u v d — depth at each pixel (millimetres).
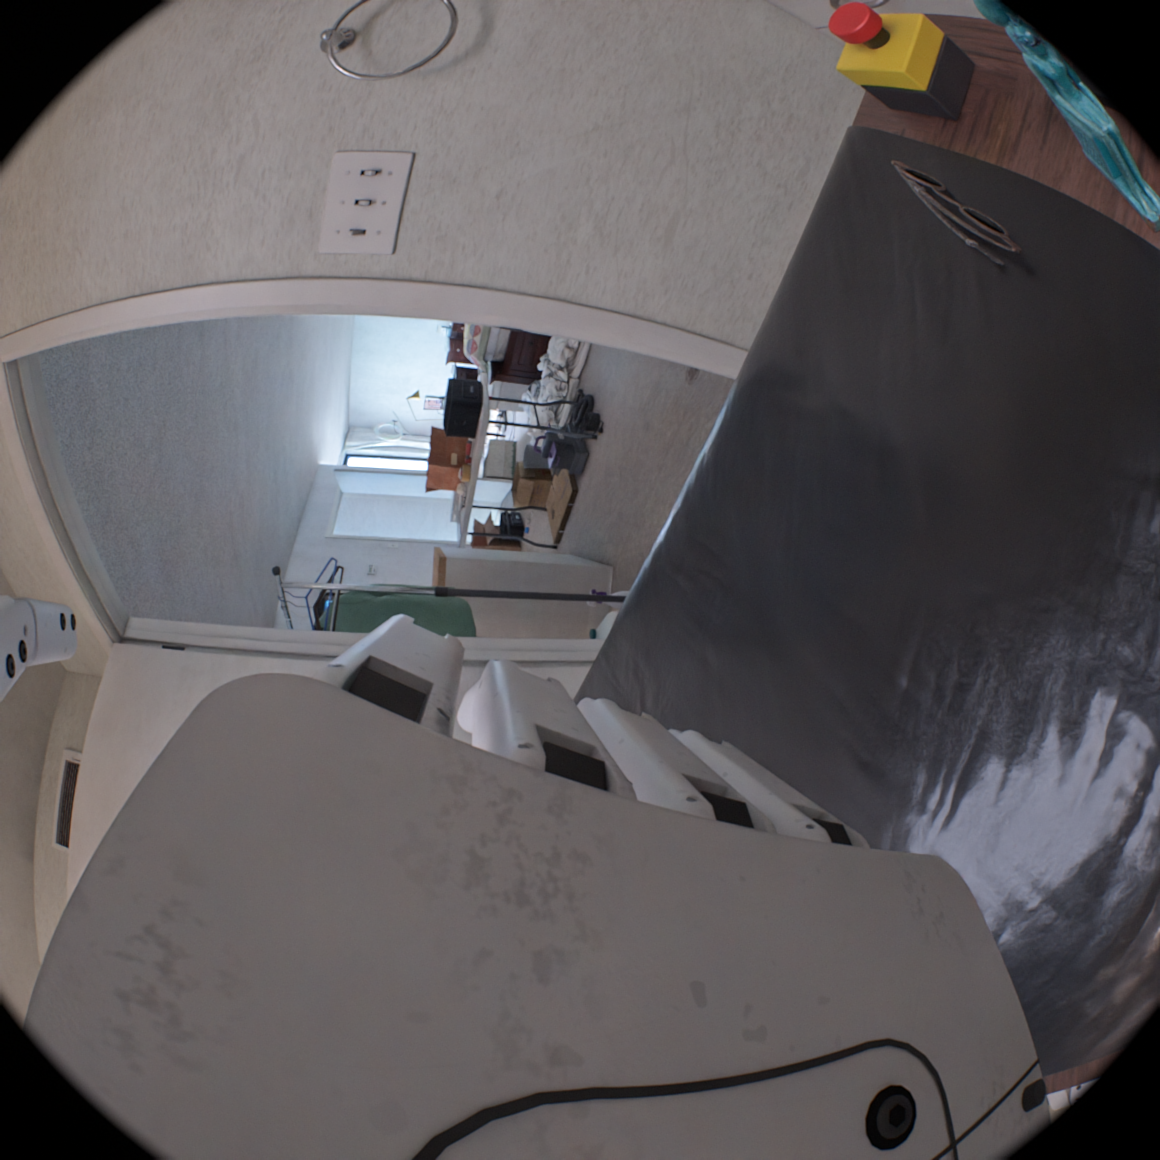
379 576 4874
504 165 482
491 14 280
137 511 1546
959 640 191
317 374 4816
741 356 766
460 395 2750
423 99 375
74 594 785
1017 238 122
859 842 55
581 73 381
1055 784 124
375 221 499
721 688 388
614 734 76
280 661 1151
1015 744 151
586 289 653
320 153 395
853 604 264
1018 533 159
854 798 244
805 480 306
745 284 673
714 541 405
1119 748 95
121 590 1442
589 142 471
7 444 434
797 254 281
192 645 1107
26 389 427
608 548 2811
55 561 693
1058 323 117
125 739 812
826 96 393
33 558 666
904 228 192
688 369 2012
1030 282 125
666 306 693
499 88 385
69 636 60
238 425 2730
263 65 238
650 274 647
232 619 2963
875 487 248
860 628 257
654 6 286
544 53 348
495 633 2579
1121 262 66
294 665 1158
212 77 209
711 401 1846
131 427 1374
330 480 5604
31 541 632
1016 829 138
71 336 396
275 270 508
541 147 469
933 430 205
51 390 753
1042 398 137
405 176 459
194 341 1778
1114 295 79
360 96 344
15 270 218
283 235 472
